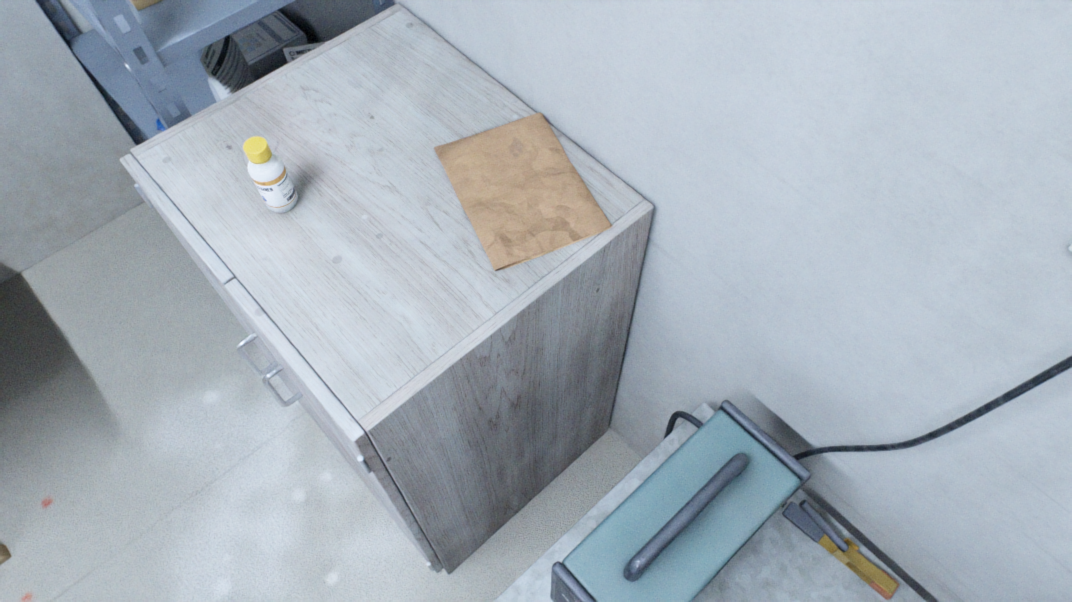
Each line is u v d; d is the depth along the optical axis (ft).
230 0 3.527
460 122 3.533
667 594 2.693
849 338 2.844
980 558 3.060
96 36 5.476
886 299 2.566
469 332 2.943
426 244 3.167
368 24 3.902
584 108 3.285
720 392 3.923
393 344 2.919
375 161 3.412
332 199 3.300
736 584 3.345
